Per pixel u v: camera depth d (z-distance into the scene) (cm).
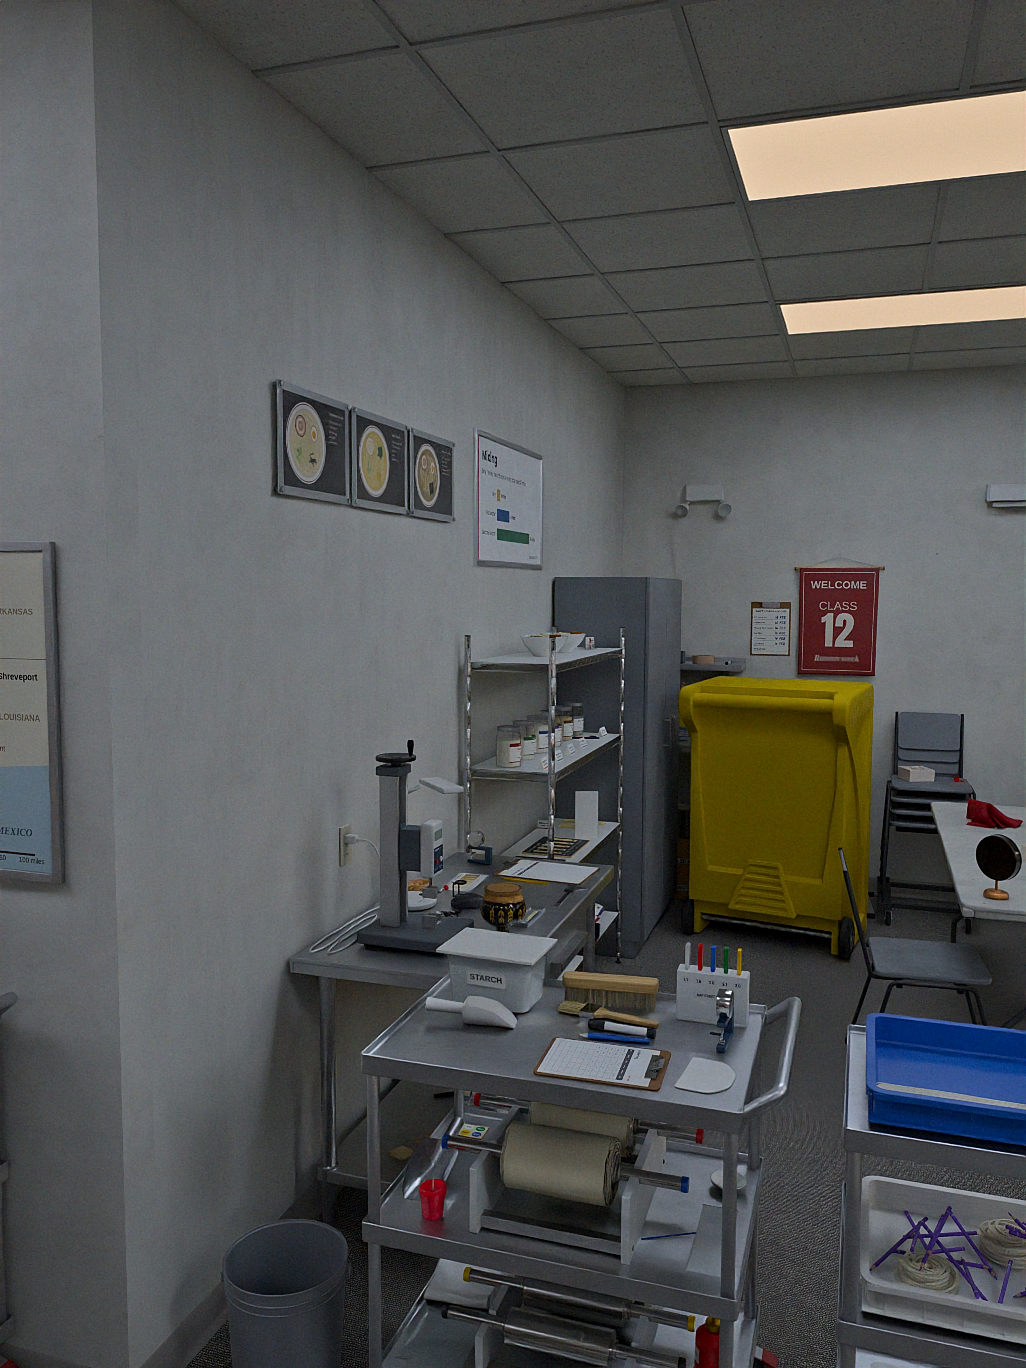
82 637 213.6
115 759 214.5
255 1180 270.2
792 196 329.8
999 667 591.2
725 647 637.9
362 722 320.1
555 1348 209.3
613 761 505.1
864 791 537.7
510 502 444.7
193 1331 245.8
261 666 265.5
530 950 230.7
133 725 219.5
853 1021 413.9
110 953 217.6
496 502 428.0
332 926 305.8
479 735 418.6
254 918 265.9
